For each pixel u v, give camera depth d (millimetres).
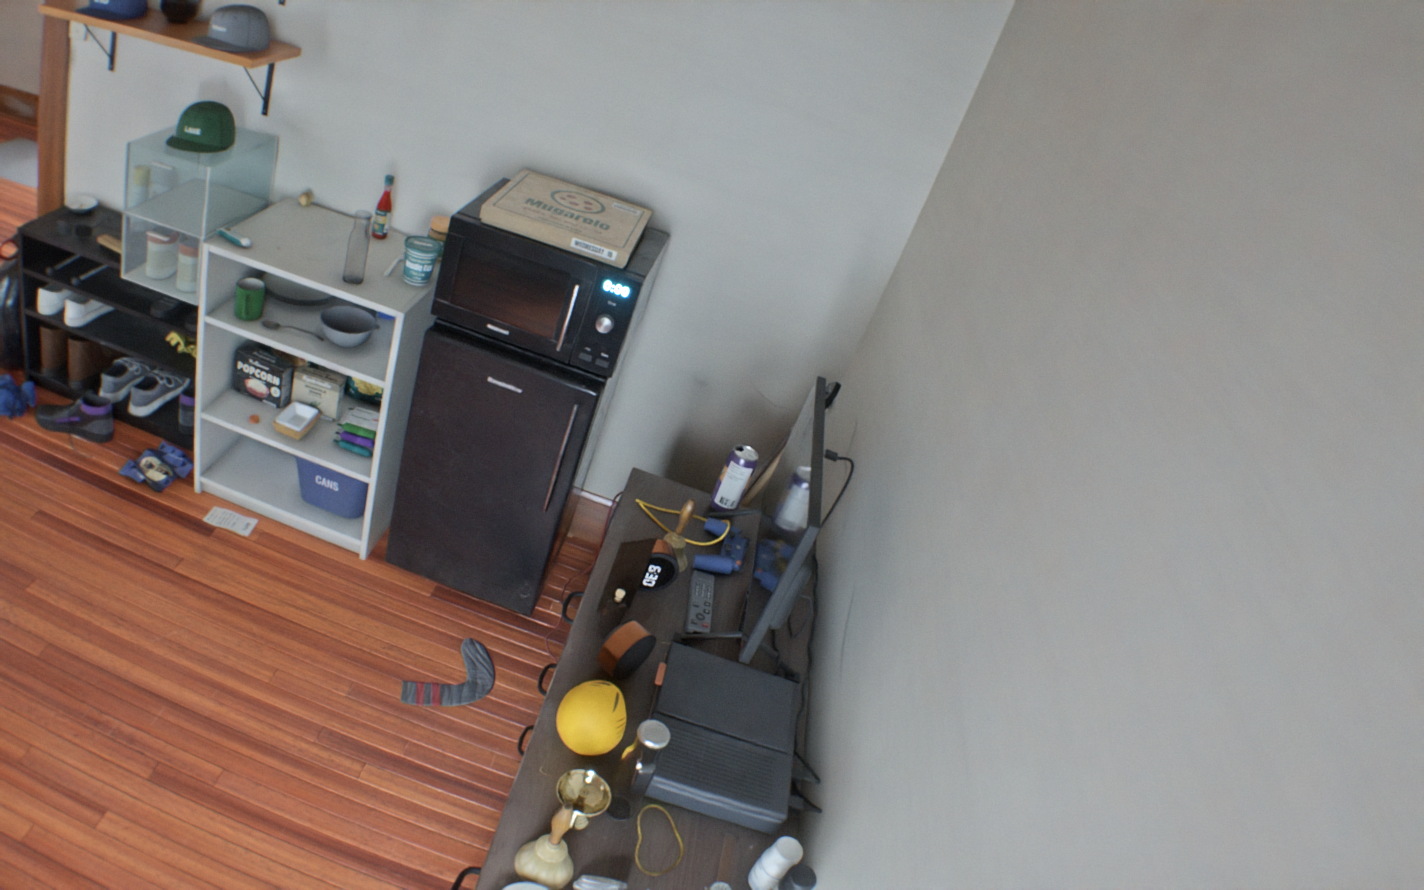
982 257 1653
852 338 2591
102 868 1611
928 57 2165
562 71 2307
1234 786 555
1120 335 986
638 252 2257
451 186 2511
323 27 2306
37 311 2547
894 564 1539
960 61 2157
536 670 2528
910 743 1169
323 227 2454
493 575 2570
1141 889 604
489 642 2554
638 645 1495
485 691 2394
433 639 2490
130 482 2537
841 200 2391
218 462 2657
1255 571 621
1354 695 478
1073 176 1299
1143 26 1179
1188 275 867
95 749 1823
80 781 1745
